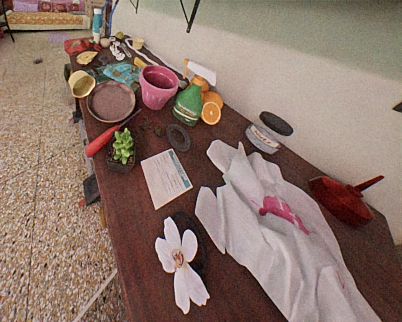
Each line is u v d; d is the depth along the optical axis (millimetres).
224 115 455
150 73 499
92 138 333
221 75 532
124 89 499
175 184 269
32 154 847
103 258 550
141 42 877
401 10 243
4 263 515
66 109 1182
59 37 2709
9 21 2516
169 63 782
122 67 608
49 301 464
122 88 503
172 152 324
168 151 325
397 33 248
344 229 241
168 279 178
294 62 361
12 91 1293
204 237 214
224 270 189
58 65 1796
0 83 1370
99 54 761
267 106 419
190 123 393
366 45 274
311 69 338
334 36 305
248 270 192
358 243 228
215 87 558
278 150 363
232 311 165
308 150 356
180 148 331
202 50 592
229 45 496
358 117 290
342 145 310
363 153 289
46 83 1452
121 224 216
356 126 293
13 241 561
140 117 407
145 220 222
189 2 625
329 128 323
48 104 1207
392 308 179
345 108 302
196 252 200
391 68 256
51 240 574
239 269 192
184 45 675
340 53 301
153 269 184
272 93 406
